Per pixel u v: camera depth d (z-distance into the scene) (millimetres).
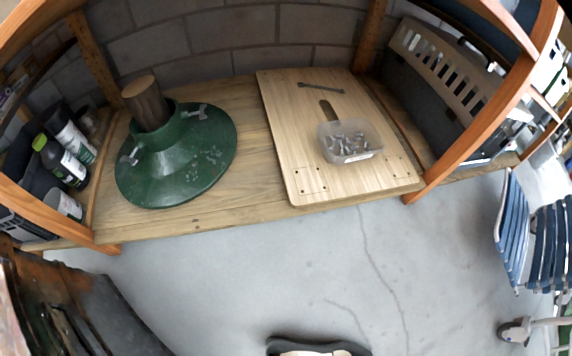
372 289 434
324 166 428
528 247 435
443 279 431
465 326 356
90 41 309
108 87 462
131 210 394
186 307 414
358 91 556
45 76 327
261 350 376
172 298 421
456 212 521
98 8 257
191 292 430
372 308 414
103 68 402
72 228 297
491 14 63
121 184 405
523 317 220
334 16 462
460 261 449
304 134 467
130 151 431
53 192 310
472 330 344
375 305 416
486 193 556
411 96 501
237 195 413
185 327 392
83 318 223
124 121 523
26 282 144
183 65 539
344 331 393
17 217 212
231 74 616
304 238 493
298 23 482
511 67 137
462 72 299
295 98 526
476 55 333
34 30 65
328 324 402
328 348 335
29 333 84
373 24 443
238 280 447
